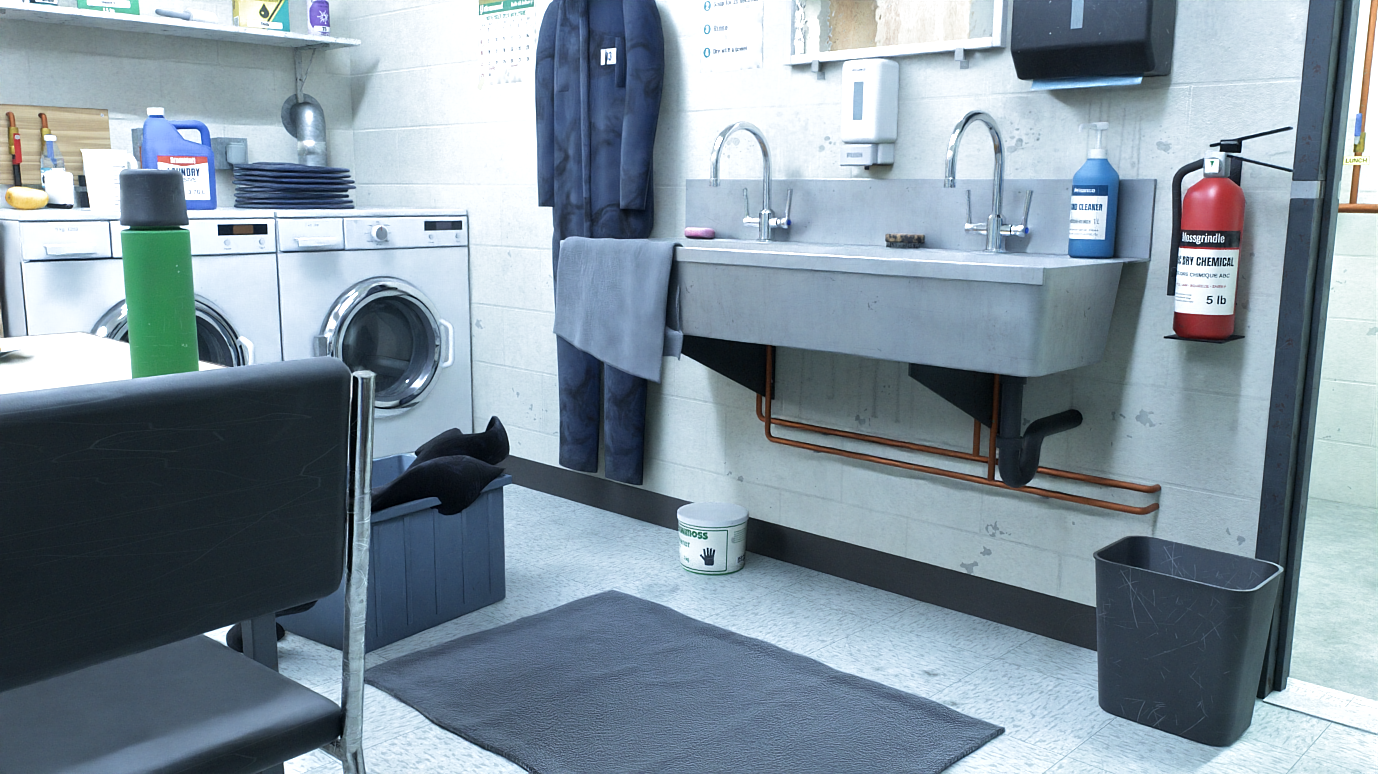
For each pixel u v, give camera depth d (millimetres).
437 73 3928
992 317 2102
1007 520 2638
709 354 2891
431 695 2264
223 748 1082
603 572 3019
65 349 1743
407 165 4119
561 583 2933
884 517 2874
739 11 2991
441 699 2246
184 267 1379
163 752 1063
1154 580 2105
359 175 4345
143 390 911
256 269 3382
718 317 2574
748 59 2990
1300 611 2778
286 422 1010
